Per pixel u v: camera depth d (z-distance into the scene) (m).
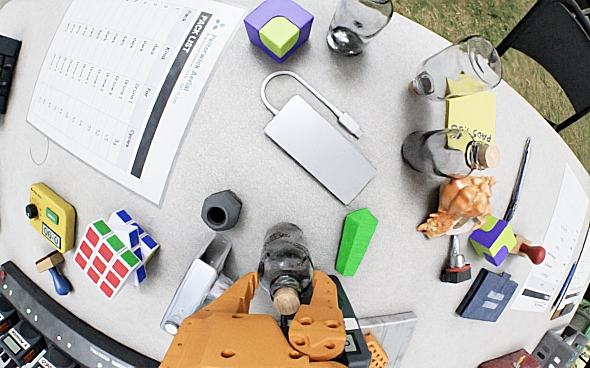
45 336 0.182
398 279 0.236
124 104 0.199
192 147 0.209
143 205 0.216
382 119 0.210
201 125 0.207
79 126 0.200
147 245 0.205
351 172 0.208
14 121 0.191
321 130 0.202
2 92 0.166
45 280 0.229
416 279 0.237
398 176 0.219
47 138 0.199
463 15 0.859
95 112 0.199
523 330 0.278
